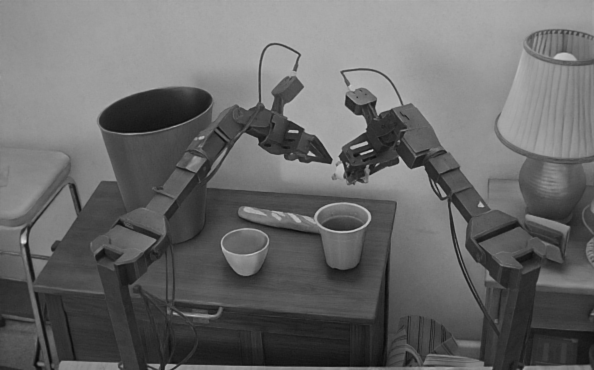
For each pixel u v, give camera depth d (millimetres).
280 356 2099
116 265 1533
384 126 1738
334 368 1973
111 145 2058
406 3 2174
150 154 2054
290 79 1785
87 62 2390
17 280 2614
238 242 2126
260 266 2088
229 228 2253
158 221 1596
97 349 2186
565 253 2029
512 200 2251
